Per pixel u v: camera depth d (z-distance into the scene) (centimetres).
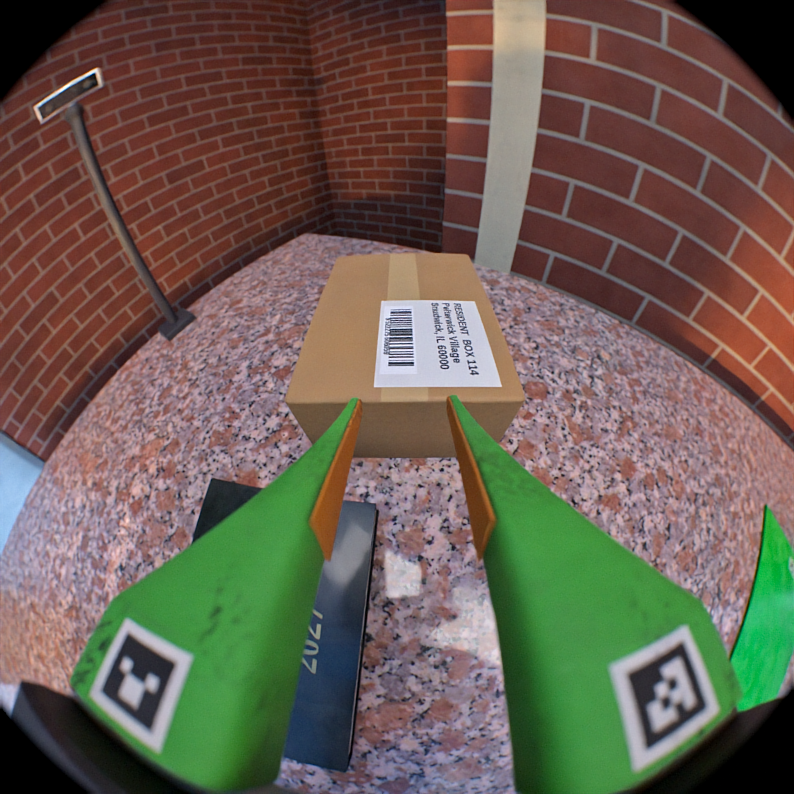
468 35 14.9
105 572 13.6
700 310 26.6
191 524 17.6
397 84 72.3
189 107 47.9
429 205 123.5
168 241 80.1
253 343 30.1
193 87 41.8
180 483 19.7
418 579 15.4
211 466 20.7
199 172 73.2
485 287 34.7
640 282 32.6
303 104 86.9
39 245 30.5
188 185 72.9
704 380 23.3
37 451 50.2
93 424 24.3
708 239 18.3
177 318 34.0
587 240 34.3
